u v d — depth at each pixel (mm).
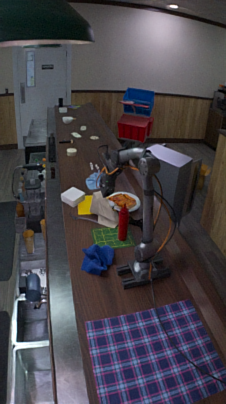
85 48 4759
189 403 690
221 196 2939
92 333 909
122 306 1025
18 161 4817
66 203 1648
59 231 1453
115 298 1058
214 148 6057
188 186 3047
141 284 1127
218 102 5793
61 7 342
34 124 3810
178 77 5513
